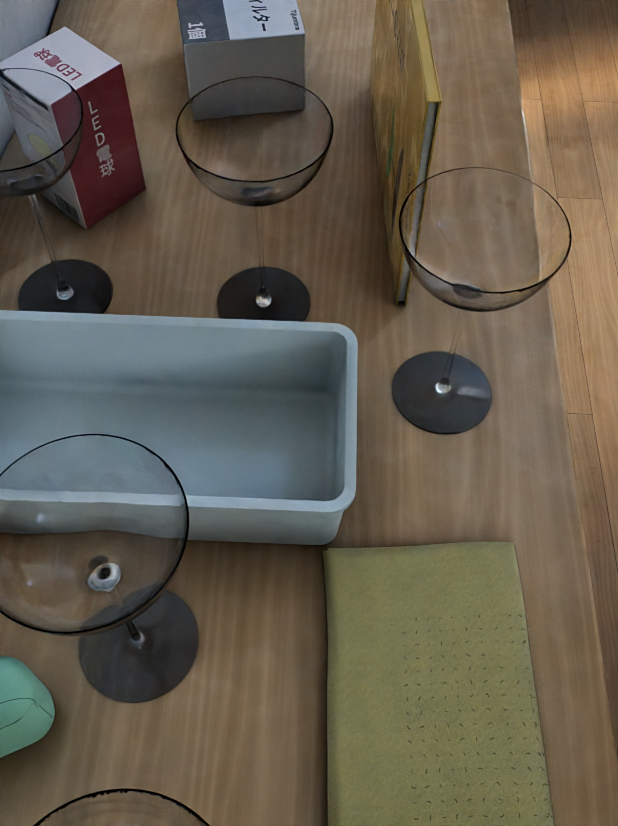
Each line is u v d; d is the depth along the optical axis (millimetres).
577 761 505
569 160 2110
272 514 524
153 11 894
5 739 469
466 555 561
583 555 574
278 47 753
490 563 560
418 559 561
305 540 562
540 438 622
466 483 602
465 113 813
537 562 571
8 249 715
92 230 727
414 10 571
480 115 812
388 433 623
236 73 768
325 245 721
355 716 508
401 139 629
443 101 822
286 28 748
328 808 486
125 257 712
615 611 1497
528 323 679
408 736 503
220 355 604
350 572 557
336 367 606
